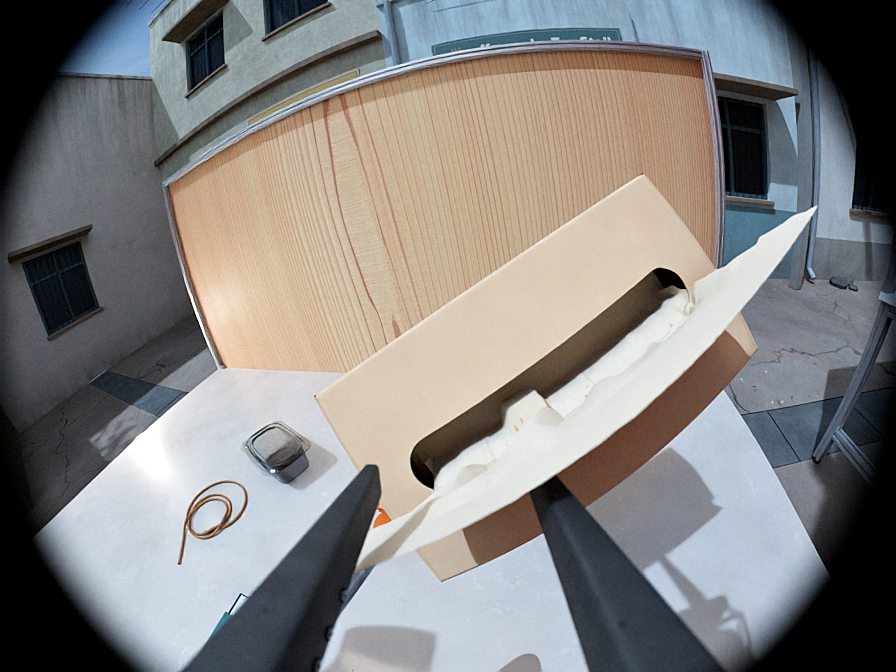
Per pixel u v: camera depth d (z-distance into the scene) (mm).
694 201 565
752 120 2056
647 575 308
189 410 893
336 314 919
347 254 831
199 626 269
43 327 2351
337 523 60
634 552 350
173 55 3165
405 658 269
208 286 1013
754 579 219
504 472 86
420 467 196
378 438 160
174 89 3482
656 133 529
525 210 685
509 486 71
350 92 640
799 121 1590
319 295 906
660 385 61
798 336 1609
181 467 633
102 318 3436
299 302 934
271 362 1080
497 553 142
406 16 2586
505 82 567
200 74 3396
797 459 834
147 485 558
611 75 499
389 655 273
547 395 172
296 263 879
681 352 71
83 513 420
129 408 2278
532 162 635
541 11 2261
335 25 2749
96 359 3288
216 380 1078
